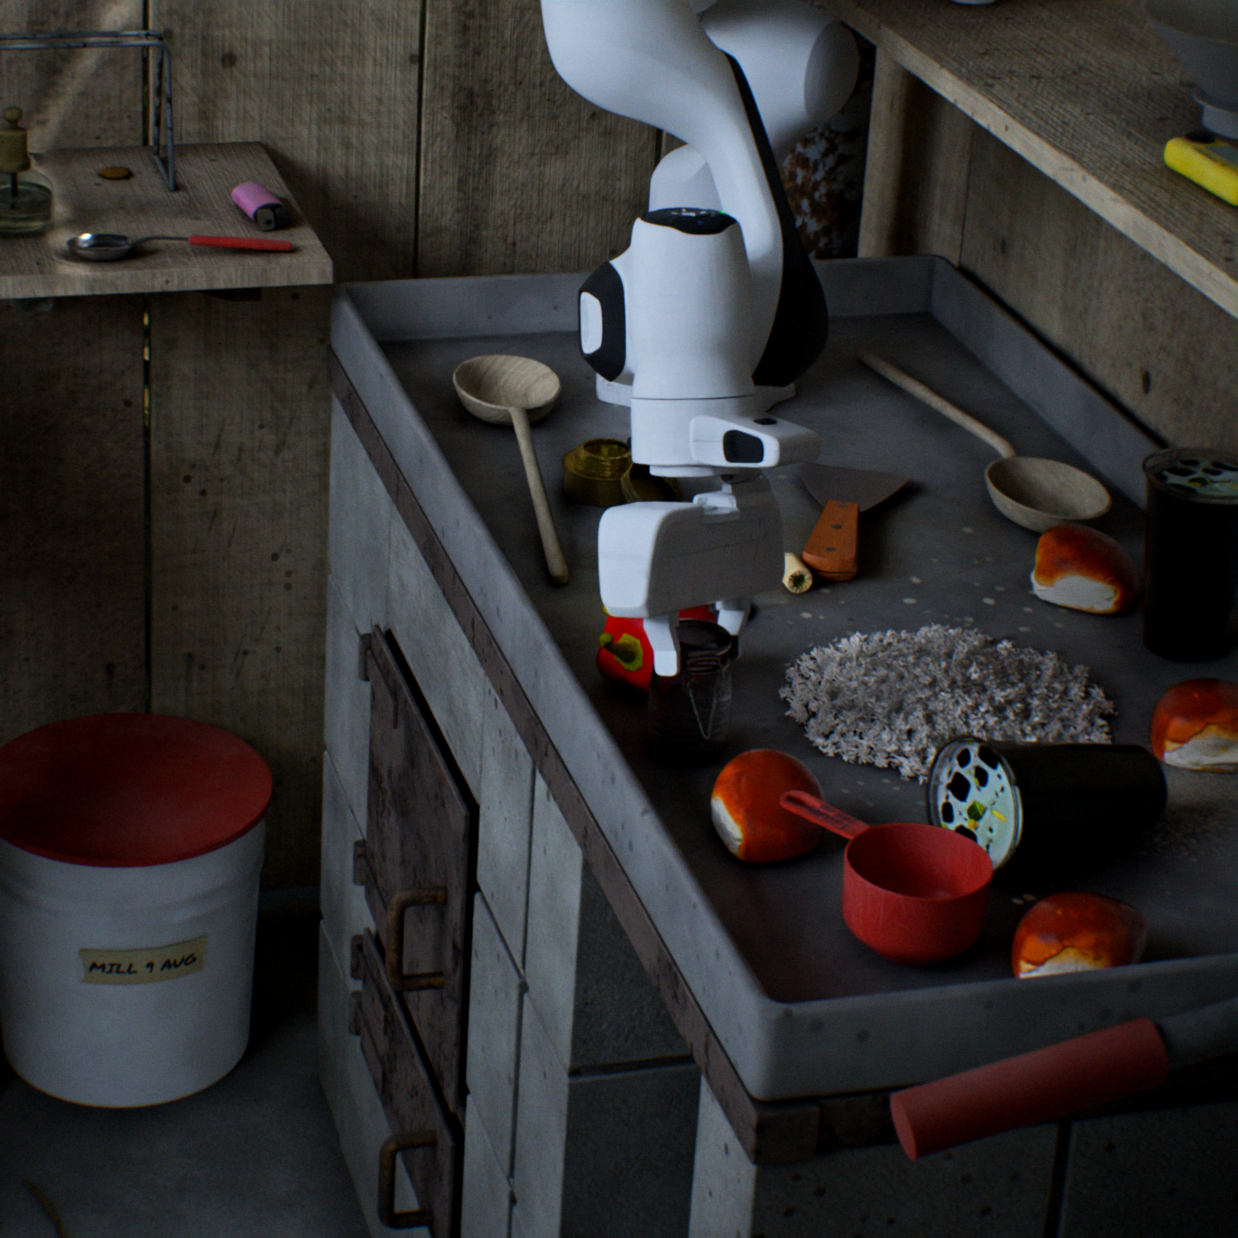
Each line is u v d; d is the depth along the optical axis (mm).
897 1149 1842
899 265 3030
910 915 1906
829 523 2518
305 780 3468
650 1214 2301
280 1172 3080
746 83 2264
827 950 1952
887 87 3225
